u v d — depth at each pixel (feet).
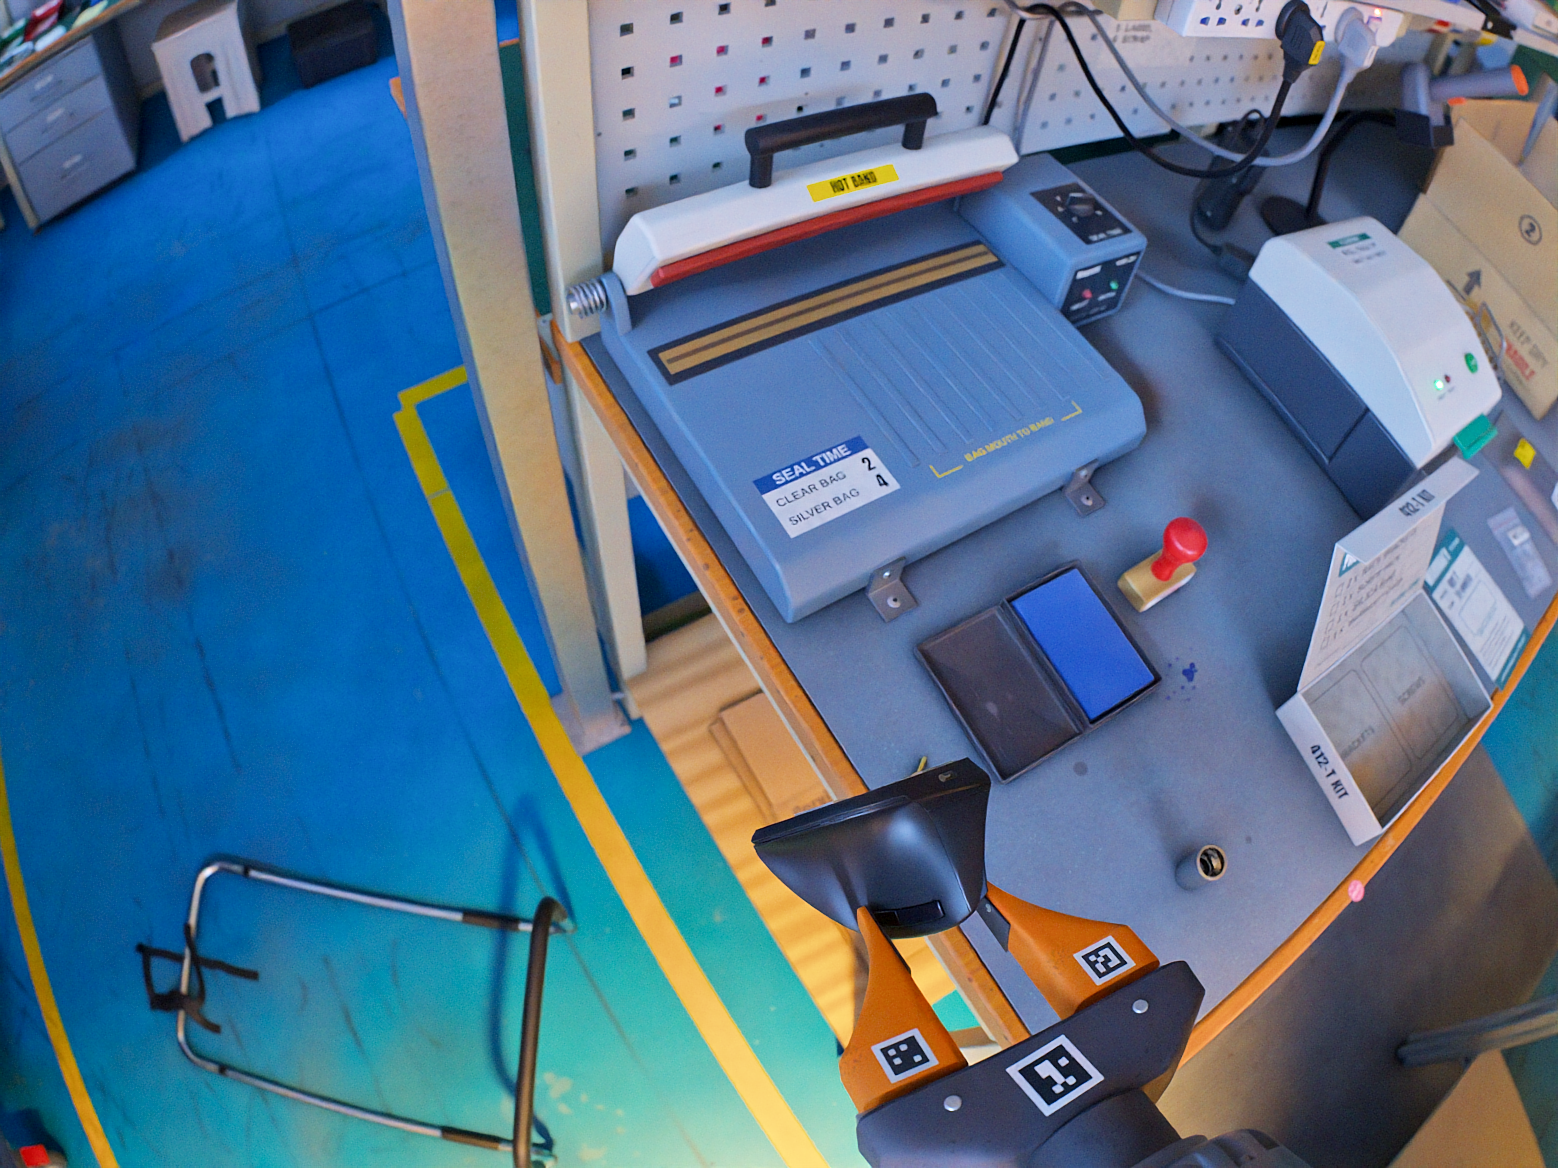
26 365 5.929
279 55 8.529
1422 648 2.135
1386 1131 3.724
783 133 1.849
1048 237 2.295
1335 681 2.066
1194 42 2.690
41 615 4.810
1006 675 2.018
